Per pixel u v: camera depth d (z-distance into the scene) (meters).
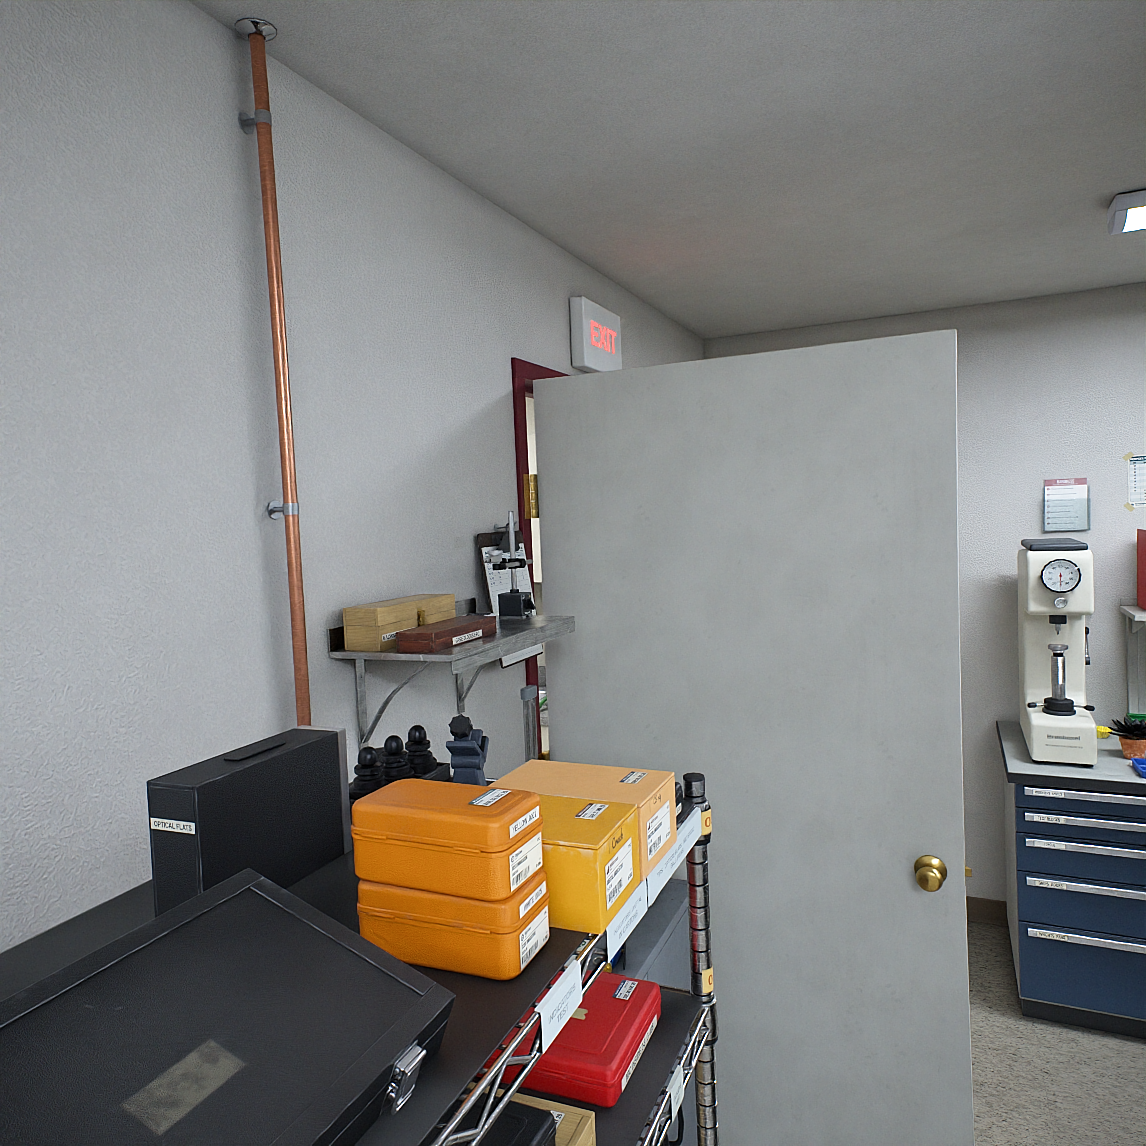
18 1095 0.407
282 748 0.812
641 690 2.190
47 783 1.064
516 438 2.210
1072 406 3.412
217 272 1.319
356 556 1.612
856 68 1.557
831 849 2.018
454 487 1.936
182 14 1.273
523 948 0.635
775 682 2.043
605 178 1.999
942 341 1.839
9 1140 0.387
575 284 2.590
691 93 1.615
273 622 1.413
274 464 1.421
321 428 1.528
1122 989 2.858
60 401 1.086
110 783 1.141
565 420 2.224
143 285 1.199
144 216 1.203
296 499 1.401
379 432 1.684
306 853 0.827
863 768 1.973
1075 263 2.964
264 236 1.411
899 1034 1.986
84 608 1.110
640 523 2.158
